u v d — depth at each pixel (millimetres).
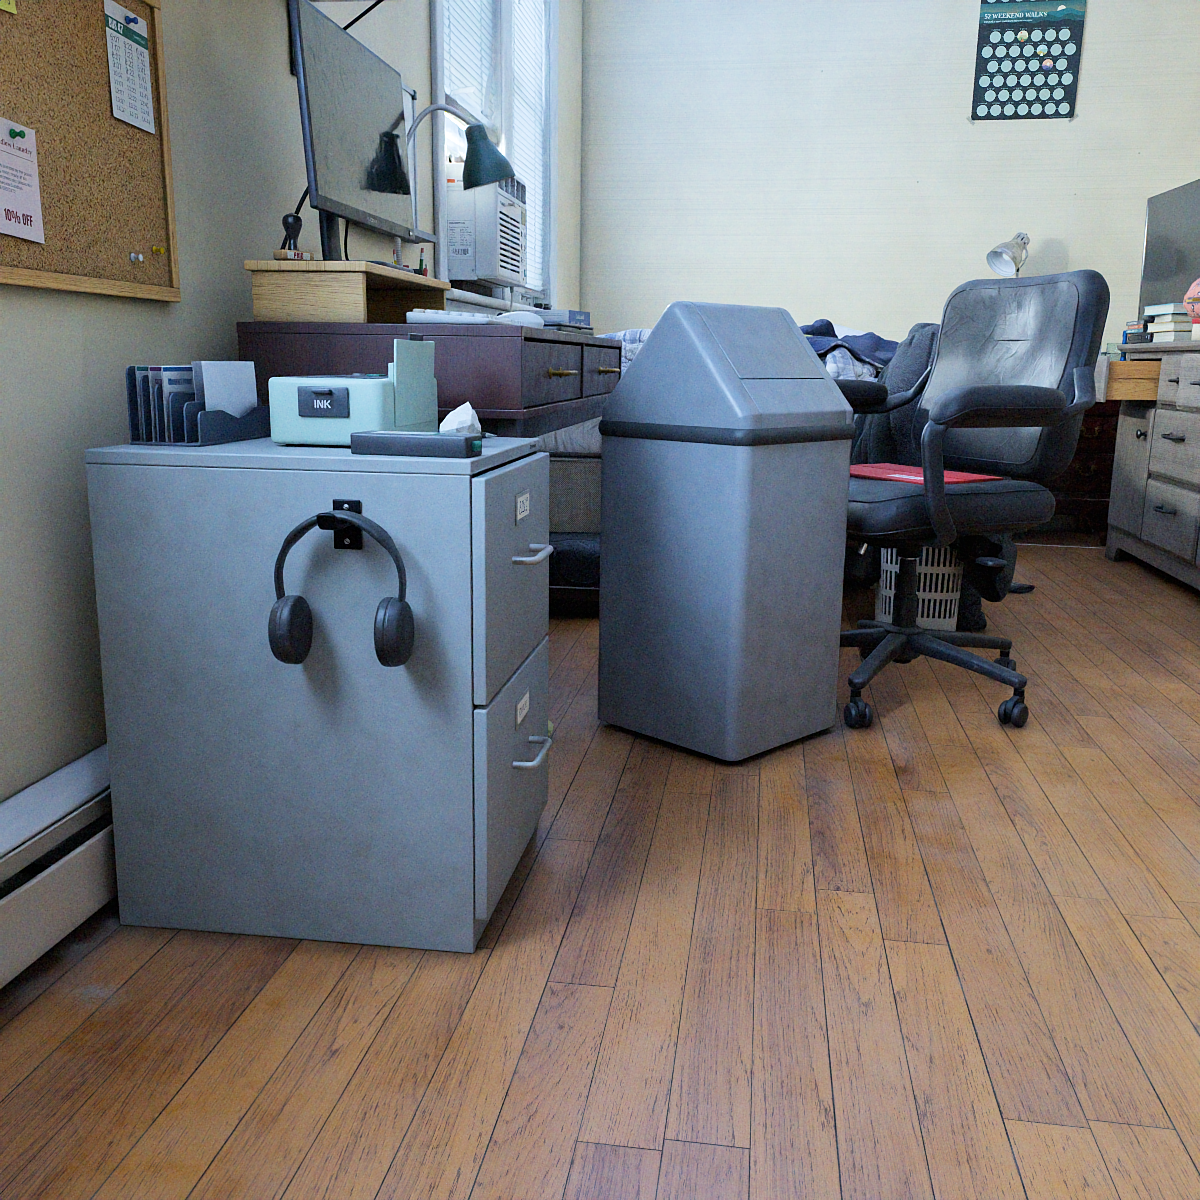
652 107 5196
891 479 2420
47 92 1426
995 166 5043
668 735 2239
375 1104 1172
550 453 3629
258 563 1402
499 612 1444
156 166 1675
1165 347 3915
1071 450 2411
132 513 1412
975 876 1711
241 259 1976
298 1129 1134
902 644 2570
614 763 2163
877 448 3004
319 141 1756
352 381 1455
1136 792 2060
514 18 3970
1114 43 4887
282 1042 1275
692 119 5182
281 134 2115
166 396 1470
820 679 2297
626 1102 1180
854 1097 1194
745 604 2084
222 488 1389
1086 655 3026
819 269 5231
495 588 1417
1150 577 4158
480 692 1397
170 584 1424
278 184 2110
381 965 1436
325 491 1371
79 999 1357
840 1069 1241
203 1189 1054
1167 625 3391
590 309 5413
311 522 1330
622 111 5218
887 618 3187
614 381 2812
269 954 1460
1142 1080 1234
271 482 1379
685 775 2106
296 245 1819
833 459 2209
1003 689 2697
